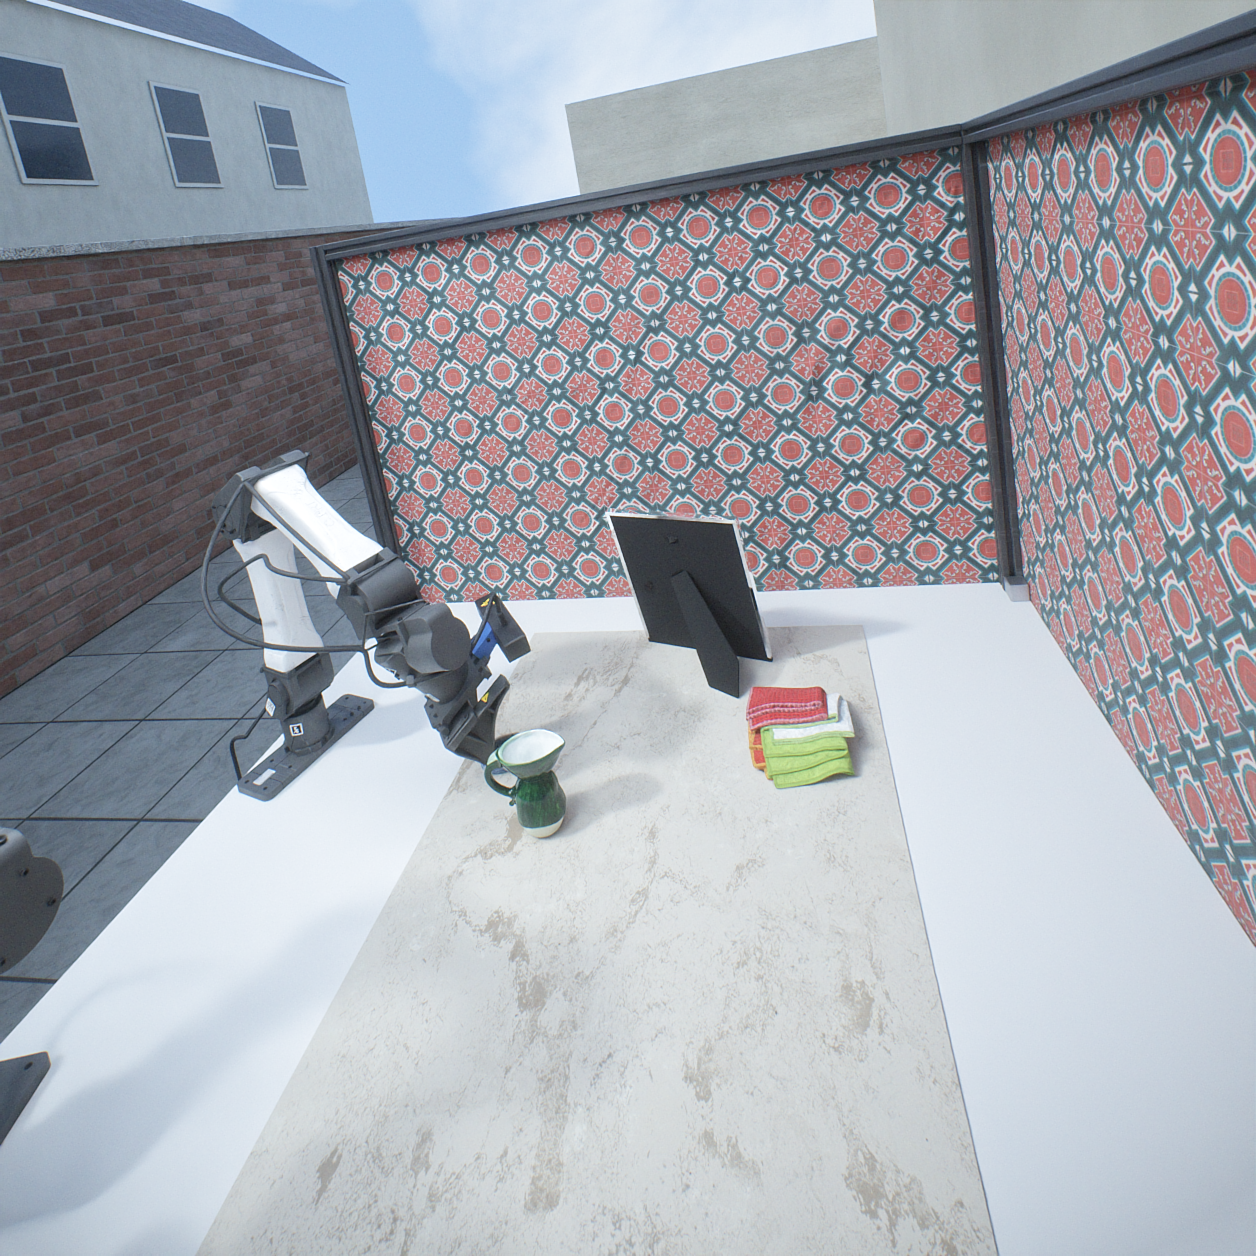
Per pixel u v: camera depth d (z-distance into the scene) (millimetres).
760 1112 556
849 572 1232
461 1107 593
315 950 750
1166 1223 477
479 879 793
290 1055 658
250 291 5116
